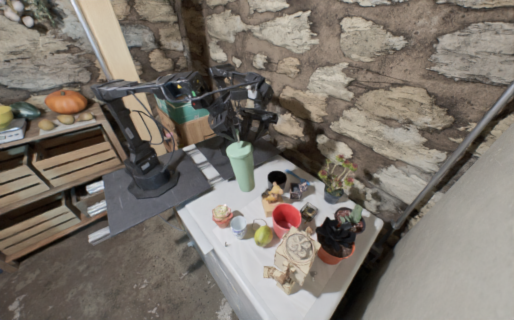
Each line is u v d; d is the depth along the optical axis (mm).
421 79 613
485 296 224
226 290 974
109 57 738
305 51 882
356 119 814
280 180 862
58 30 1232
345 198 836
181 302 1189
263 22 985
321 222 734
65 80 1342
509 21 449
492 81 507
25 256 1385
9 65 1151
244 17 1085
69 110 1255
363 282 1025
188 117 1289
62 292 1215
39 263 1349
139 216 694
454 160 582
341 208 703
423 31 571
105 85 561
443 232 450
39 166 1170
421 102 627
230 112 956
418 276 429
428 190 669
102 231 651
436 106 604
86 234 1533
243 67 1262
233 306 1042
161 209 722
